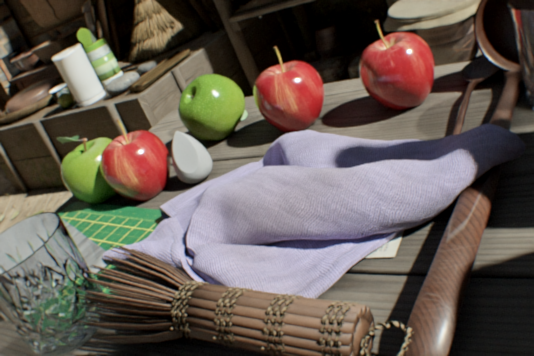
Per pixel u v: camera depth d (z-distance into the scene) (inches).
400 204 14.24
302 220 14.80
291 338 11.48
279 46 111.37
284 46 112.86
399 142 17.11
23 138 102.21
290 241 15.58
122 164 22.40
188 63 89.61
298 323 11.44
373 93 21.42
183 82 87.19
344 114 23.72
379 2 104.65
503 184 15.36
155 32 102.61
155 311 13.75
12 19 155.35
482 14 20.33
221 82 25.43
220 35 96.81
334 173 14.94
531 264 12.35
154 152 22.87
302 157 18.15
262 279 14.51
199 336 13.27
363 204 14.41
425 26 63.91
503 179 15.56
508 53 20.89
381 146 17.44
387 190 14.36
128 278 14.63
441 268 12.03
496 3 20.47
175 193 23.40
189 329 13.20
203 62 92.59
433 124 19.96
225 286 13.44
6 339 18.26
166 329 14.28
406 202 14.20
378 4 104.99
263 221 15.07
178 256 15.10
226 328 12.40
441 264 12.14
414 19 64.90
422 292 11.66
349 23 110.29
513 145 14.49
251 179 15.91
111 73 94.96
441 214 15.34
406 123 20.83
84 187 24.39
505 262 12.76
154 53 102.55
